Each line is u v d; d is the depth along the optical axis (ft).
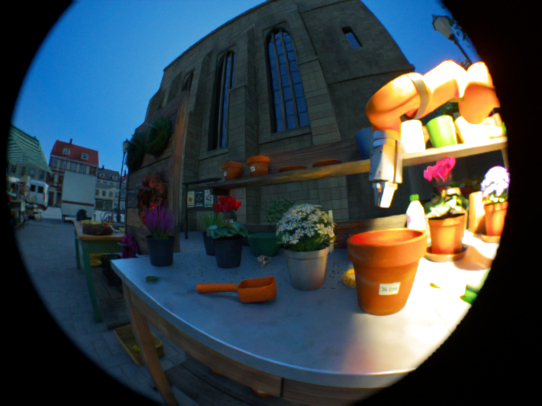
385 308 0.547
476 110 0.458
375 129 1.136
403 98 0.834
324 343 0.481
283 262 1.862
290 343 0.520
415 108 0.859
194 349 0.738
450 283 0.500
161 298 0.879
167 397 0.868
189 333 0.636
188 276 1.373
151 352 1.165
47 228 9.930
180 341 0.812
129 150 3.928
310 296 0.968
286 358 0.425
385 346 0.339
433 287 0.570
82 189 19.983
